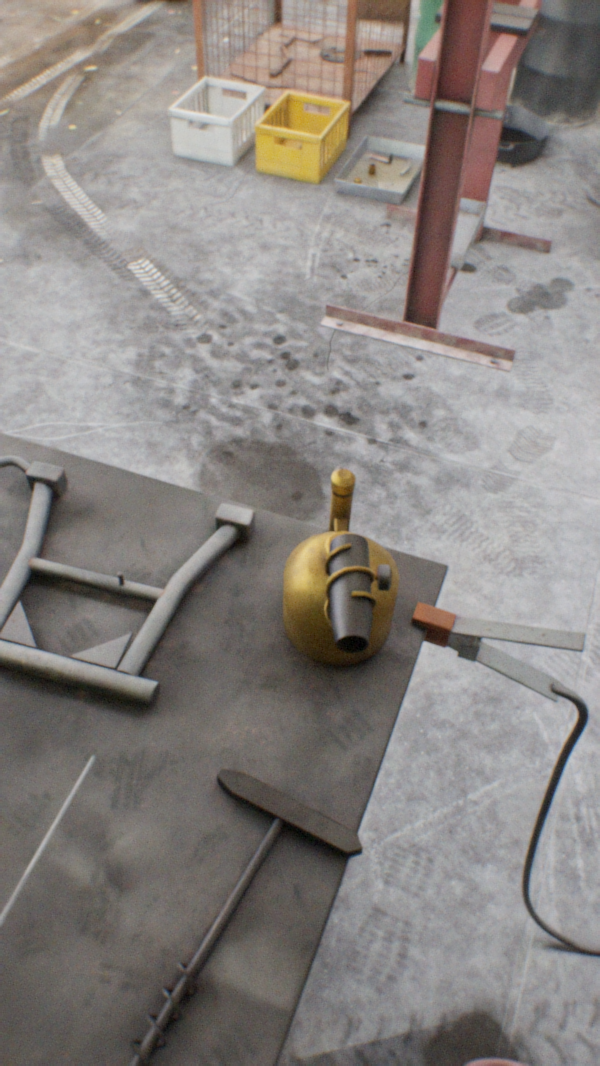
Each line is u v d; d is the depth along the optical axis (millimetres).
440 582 953
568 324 2504
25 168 3035
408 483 2076
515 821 1542
